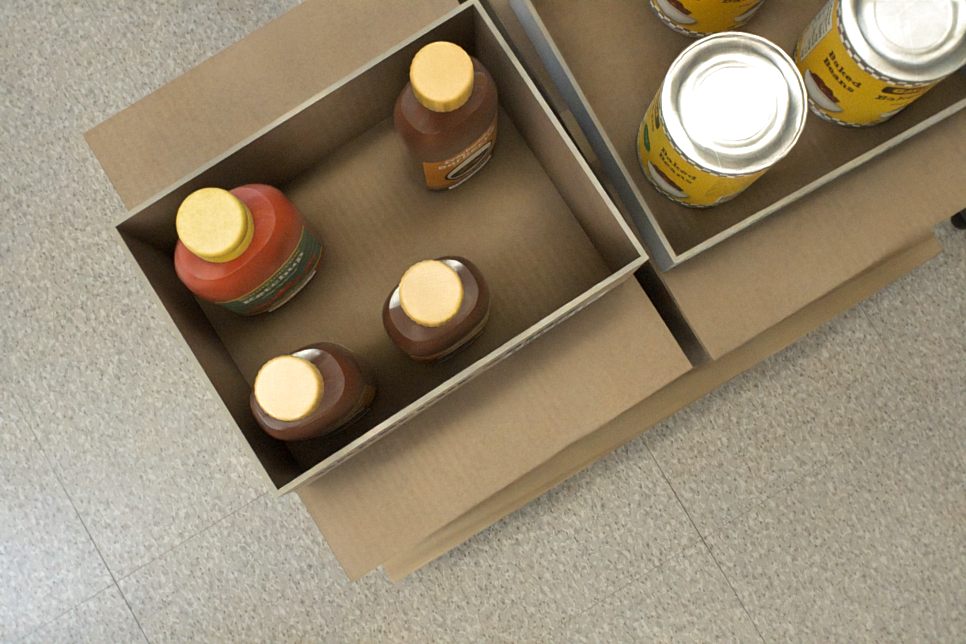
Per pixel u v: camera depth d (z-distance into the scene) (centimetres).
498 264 84.4
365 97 78.0
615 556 121.8
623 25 86.3
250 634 121.0
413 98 70.1
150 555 121.8
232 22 128.0
